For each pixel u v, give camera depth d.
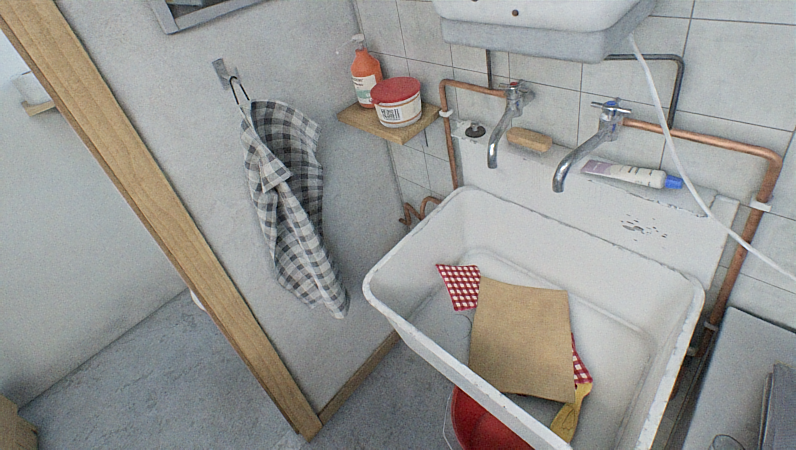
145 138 0.808
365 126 1.046
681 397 0.990
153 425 1.577
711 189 0.683
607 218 0.852
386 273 0.949
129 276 1.914
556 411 0.804
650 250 0.819
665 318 0.838
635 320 0.904
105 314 1.882
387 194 1.400
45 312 1.708
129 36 0.745
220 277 0.999
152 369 1.778
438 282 1.091
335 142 1.168
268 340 1.167
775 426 0.529
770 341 0.672
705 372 0.680
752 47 0.553
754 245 0.685
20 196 1.550
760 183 0.631
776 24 0.524
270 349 1.181
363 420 1.461
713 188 0.684
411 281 1.014
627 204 0.801
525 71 0.821
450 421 1.409
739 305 0.760
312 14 1.005
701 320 0.805
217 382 1.676
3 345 1.634
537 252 1.031
